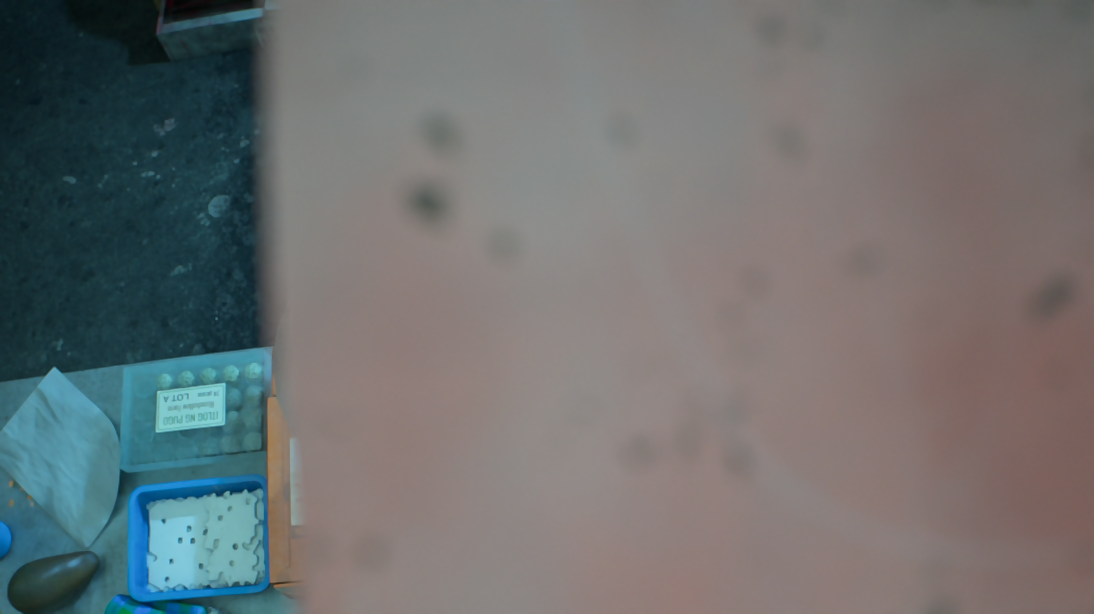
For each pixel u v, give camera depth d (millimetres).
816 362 92
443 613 80
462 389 81
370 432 80
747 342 93
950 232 91
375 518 80
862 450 92
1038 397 89
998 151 89
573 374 84
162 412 1128
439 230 81
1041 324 89
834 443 92
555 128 84
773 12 93
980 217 90
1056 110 87
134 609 1084
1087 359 87
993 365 90
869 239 92
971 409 91
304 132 79
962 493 92
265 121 2185
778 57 93
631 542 86
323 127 79
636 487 86
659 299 89
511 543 81
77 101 2189
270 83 79
